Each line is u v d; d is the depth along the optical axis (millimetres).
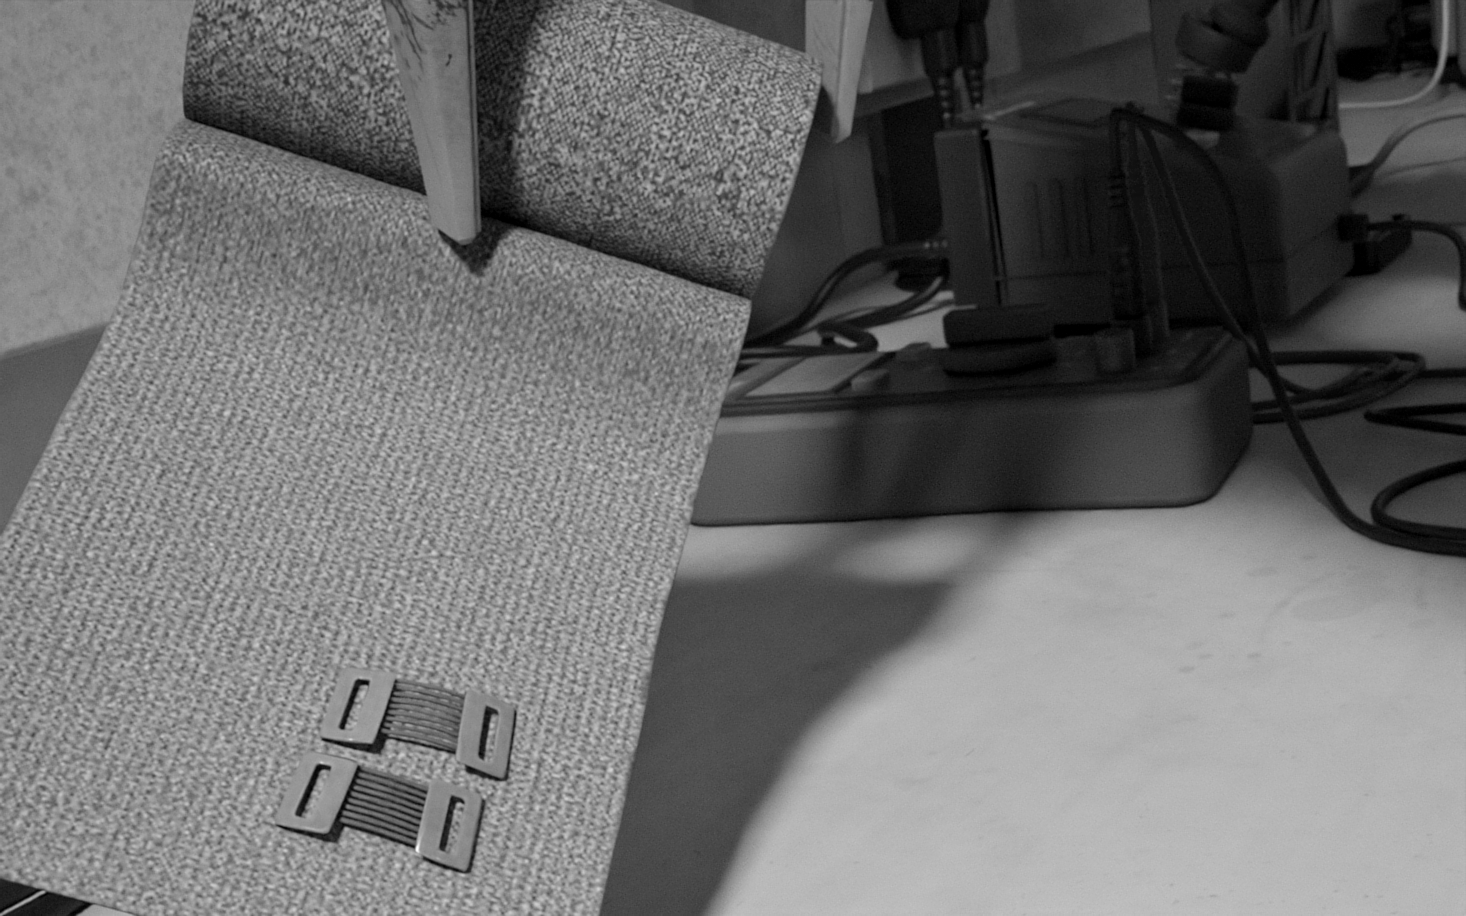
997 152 892
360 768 329
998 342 683
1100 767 452
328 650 341
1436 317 871
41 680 323
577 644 356
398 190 374
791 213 1137
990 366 671
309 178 366
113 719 323
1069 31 1287
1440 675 476
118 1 604
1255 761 443
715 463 688
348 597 347
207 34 357
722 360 381
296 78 361
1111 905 387
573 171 369
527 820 336
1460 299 881
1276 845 402
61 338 589
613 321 376
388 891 322
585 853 336
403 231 368
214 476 351
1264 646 511
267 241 366
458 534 360
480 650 349
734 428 682
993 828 428
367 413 368
